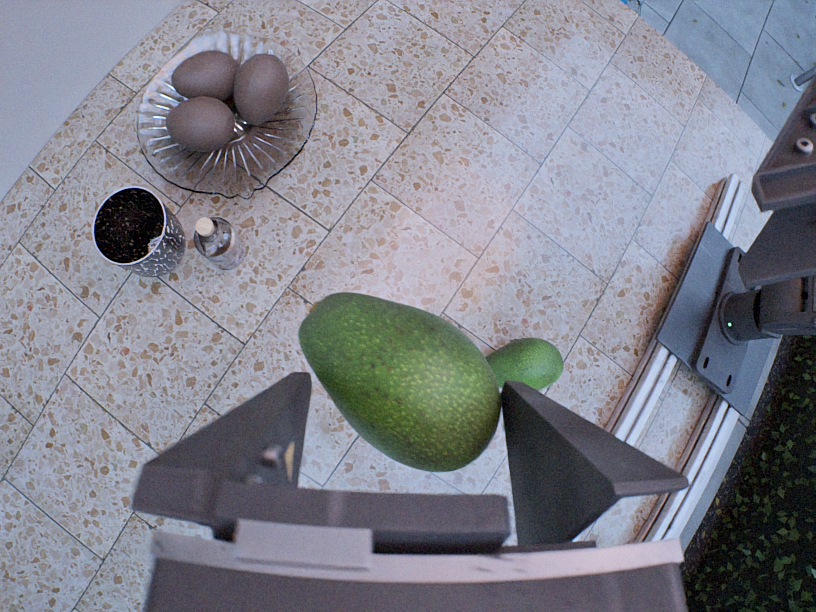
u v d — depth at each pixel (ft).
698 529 4.554
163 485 0.261
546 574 0.246
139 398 1.457
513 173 1.812
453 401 0.516
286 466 0.441
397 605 0.229
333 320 0.568
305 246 1.629
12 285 1.403
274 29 1.711
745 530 4.243
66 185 1.486
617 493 0.282
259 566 0.237
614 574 0.245
